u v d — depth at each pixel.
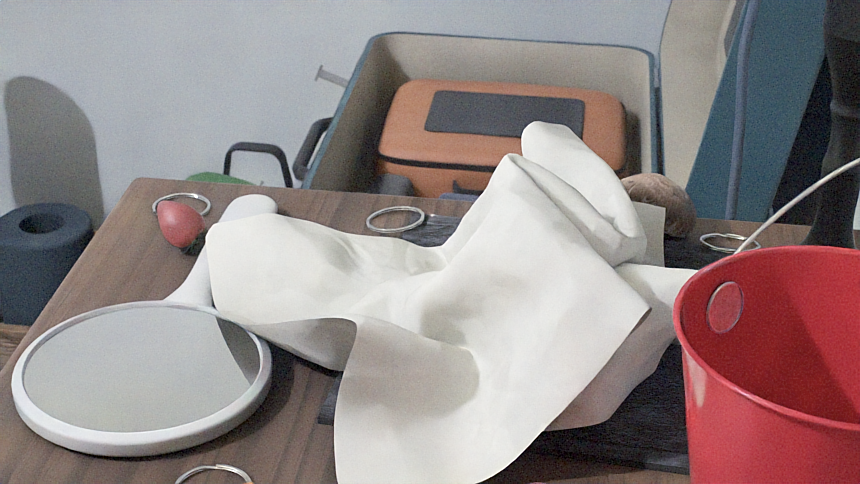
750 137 1.296
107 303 0.714
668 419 0.631
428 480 0.593
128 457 0.605
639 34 1.913
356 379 0.604
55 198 2.144
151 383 0.636
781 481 0.458
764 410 0.447
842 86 0.651
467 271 0.615
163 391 0.631
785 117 1.284
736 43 1.254
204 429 0.608
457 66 1.877
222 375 0.643
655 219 0.733
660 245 0.716
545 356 0.589
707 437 0.478
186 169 2.094
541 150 0.708
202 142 2.070
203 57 2.006
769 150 1.301
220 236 0.709
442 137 1.690
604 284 0.583
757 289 0.531
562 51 1.850
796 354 0.544
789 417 0.442
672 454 0.609
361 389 0.606
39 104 2.073
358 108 1.748
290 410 0.638
